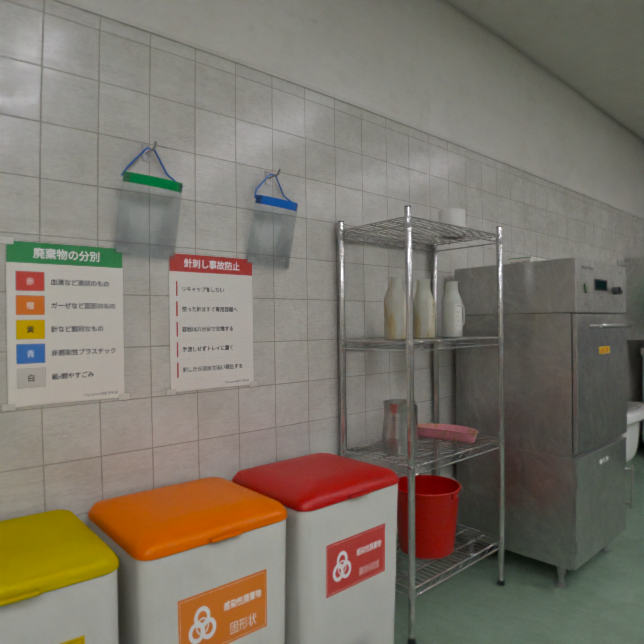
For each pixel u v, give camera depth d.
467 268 2.397
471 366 2.385
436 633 1.806
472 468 2.384
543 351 2.126
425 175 2.396
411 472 1.743
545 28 2.766
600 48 2.963
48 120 1.337
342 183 2.044
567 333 2.050
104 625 1.017
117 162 1.460
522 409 2.197
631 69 3.210
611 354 2.270
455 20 2.584
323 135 1.980
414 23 2.361
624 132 4.202
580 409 2.042
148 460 1.513
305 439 1.907
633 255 4.279
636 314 3.944
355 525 1.488
